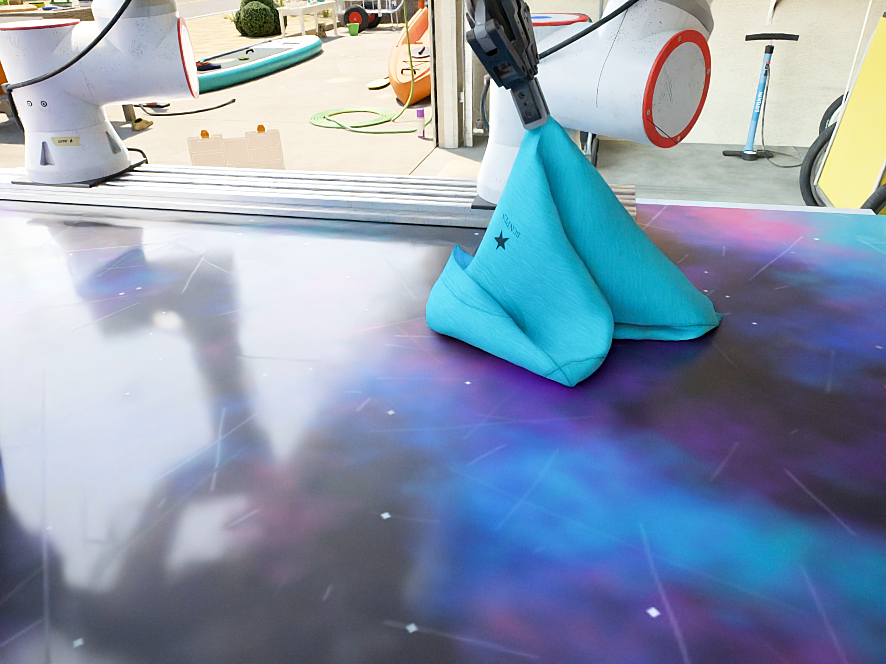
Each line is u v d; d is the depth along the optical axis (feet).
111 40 3.052
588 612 1.220
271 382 1.900
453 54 12.662
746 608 1.217
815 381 1.823
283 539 1.393
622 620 1.203
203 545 1.386
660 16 2.160
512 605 1.237
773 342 2.003
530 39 1.809
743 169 11.775
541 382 1.859
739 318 2.134
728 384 1.823
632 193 2.935
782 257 2.525
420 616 1.223
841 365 1.886
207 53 27.567
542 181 1.863
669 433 1.651
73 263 2.683
